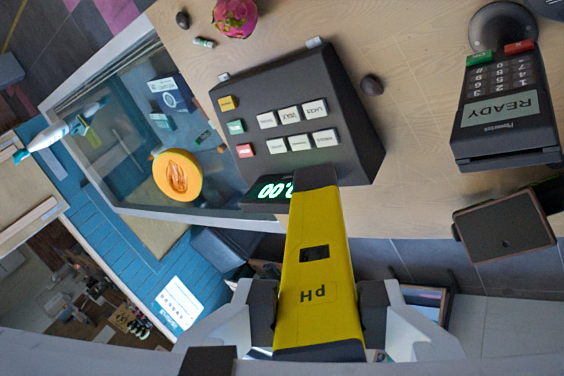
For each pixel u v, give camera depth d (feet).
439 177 1.921
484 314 6.352
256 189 2.098
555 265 5.464
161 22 2.450
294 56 1.943
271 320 0.345
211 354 0.241
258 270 9.845
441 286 6.872
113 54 3.006
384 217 2.300
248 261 9.845
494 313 6.264
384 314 0.338
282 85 1.947
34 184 6.935
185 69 2.564
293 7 1.859
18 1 10.925
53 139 4.474
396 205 2.191
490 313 6.306
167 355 0.242
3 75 13.111
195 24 2.284
